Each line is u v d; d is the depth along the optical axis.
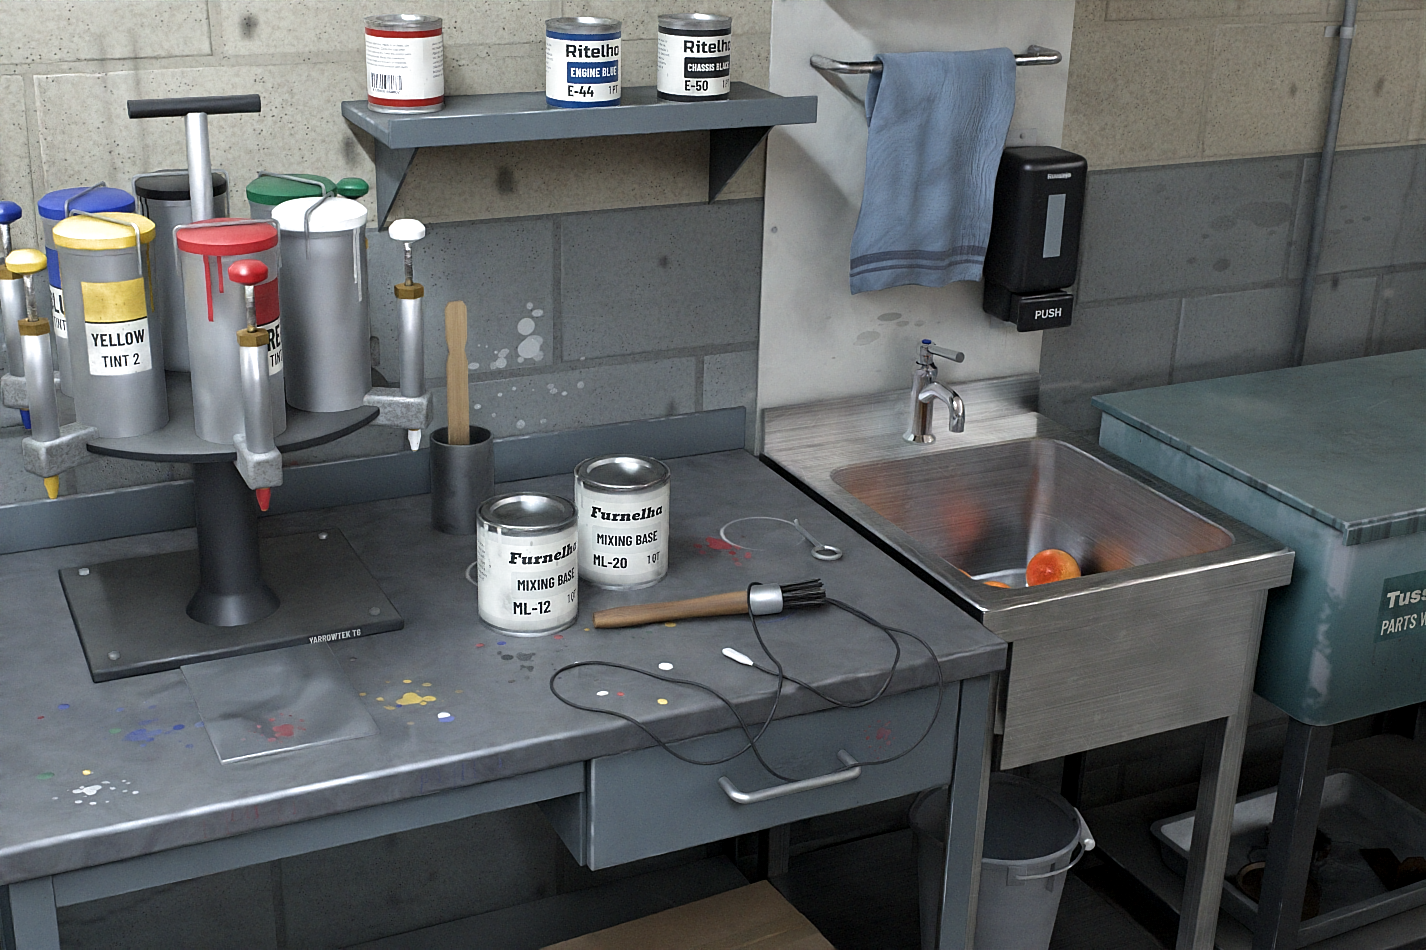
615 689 1.816
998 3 2.424
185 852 1.616
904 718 1.926
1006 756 2.135
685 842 1.854
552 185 2.243
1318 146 2.764
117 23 1.958
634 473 2.043
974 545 2.588
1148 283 2.712
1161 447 2.477
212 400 1.700
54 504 2.085
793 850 2.794
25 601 1.968
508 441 2.311
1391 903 2.591
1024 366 2.656
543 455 2.340
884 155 2.332
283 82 2.056
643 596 2.022
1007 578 2.608
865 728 1.907
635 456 2.082
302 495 2.214
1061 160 2.447
